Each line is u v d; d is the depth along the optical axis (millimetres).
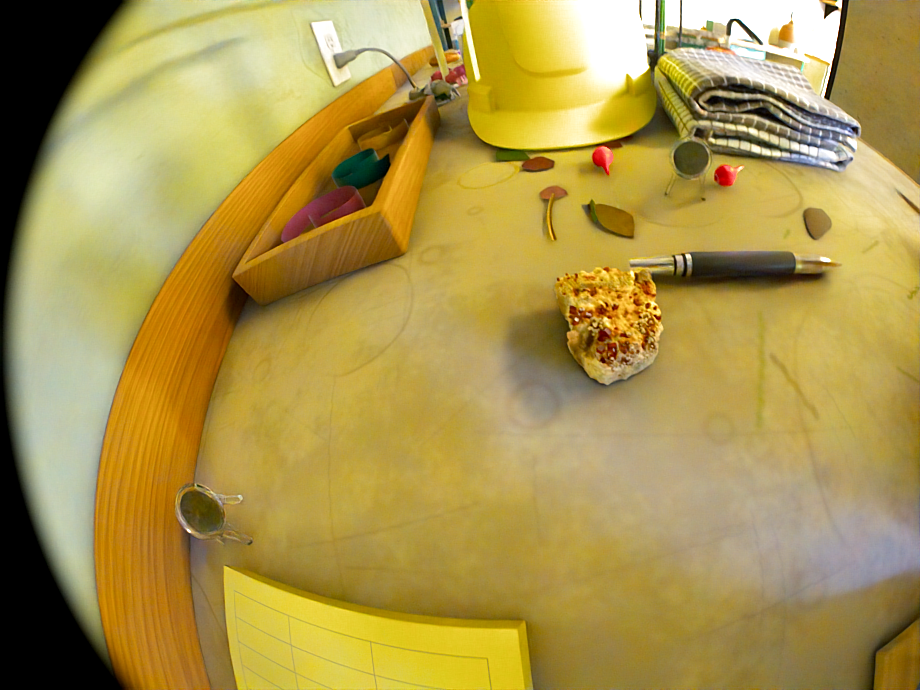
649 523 93
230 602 63
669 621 74
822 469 92
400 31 626
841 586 67
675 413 113
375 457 113
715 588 78
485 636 68
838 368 113
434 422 120
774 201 183
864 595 61
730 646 66
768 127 190
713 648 66
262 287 163
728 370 120
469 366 132
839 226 167
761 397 112
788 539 82
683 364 123
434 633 68
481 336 140
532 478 105
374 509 101
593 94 230
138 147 58
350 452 114
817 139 185
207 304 142
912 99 486
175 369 109
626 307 119
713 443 105
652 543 89
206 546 84
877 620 53
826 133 178
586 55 196
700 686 59
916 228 167
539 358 131
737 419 108
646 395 118
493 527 97
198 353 130
